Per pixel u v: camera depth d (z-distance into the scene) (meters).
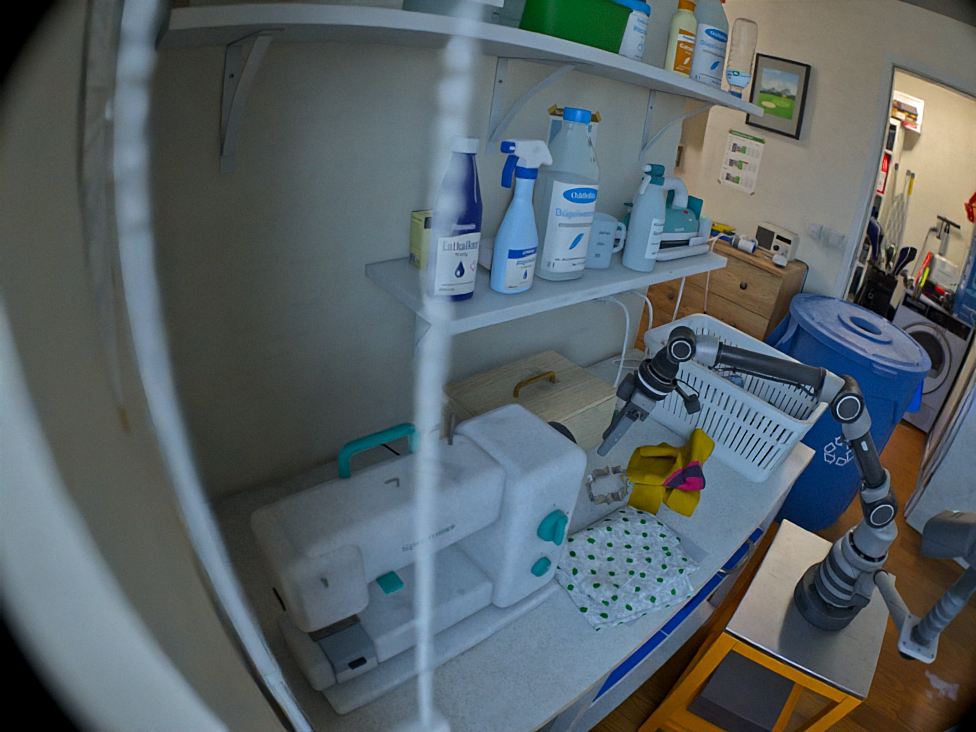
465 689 0.594
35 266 0.058
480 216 0.724
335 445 0.985
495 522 0.627
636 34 0.799
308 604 0.443
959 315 2.395
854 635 0.824
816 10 1.800
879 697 1.155
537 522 0.616
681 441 1.169
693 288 2.413
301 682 0.551
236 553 0.718
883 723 1.050
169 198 0.584
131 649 0.063
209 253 0.664
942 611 0.355
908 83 2.663
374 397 1.004
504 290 0.812
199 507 0.071
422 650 0.142
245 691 0.232
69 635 0.052
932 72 1.468
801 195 2.206
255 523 0.462
